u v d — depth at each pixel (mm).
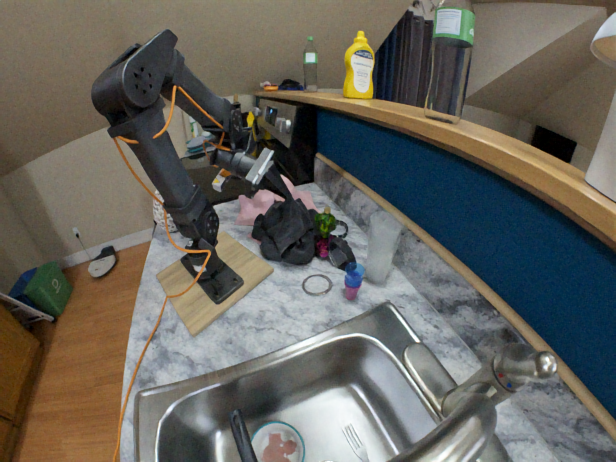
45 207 1239
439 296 373
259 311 395
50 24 393
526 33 1538
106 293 1430
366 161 531
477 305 294
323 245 490
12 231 968
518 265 236
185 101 299
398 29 1847
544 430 168
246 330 362
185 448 244
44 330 994
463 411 118
